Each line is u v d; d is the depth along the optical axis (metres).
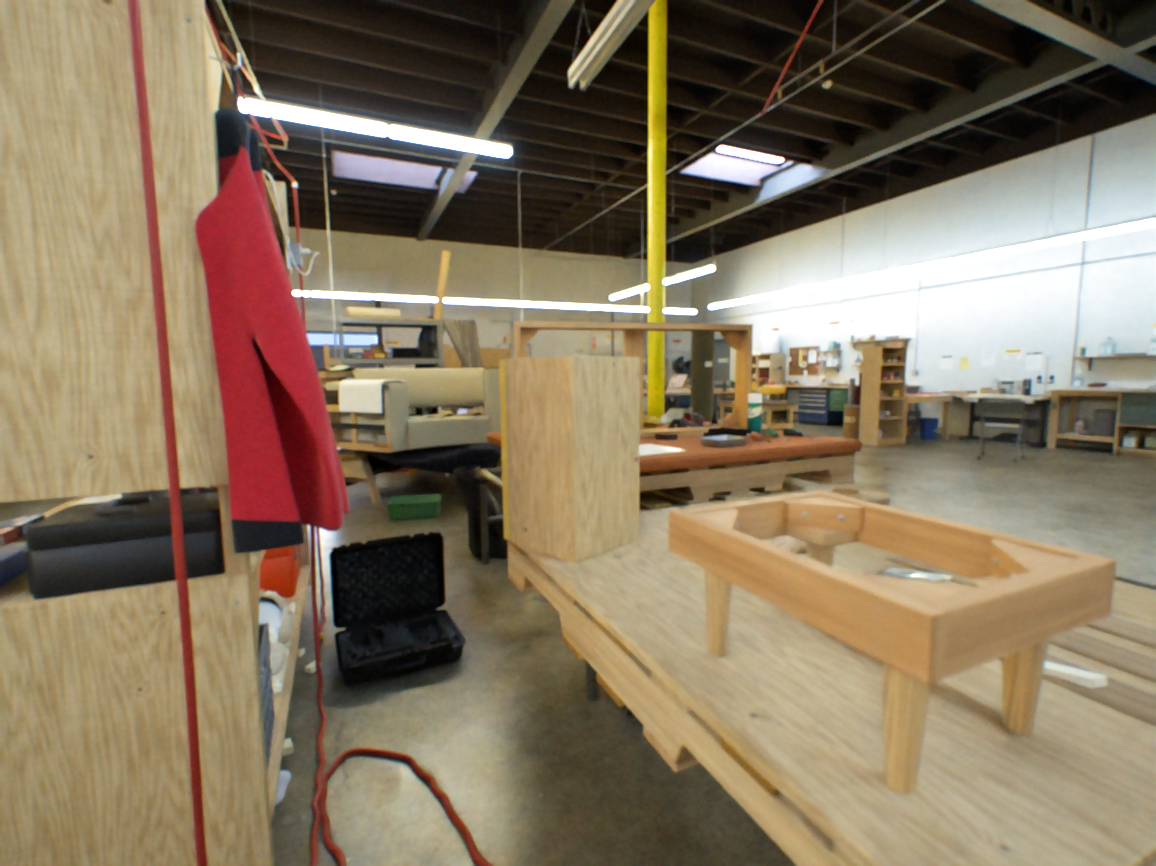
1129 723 0.641
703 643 0.842
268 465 0.988
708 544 0.735
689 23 5.853
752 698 0.699
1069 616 0.555
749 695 0.705
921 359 10.232
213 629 1.025
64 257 0.887
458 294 13.773
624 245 15.234
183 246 0.951
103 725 0.968
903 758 0.531
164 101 0.921
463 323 7.284
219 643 1.032
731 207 11.368
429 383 5.626
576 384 1.170
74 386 0.907
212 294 0.960
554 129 8.457
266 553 2.235
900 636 0.484
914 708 0.521
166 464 0.970
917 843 0.481
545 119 7.764
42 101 0.858
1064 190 8.109
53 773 0.944
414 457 4.960
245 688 1.057
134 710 0.985
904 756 0.531
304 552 2.685
